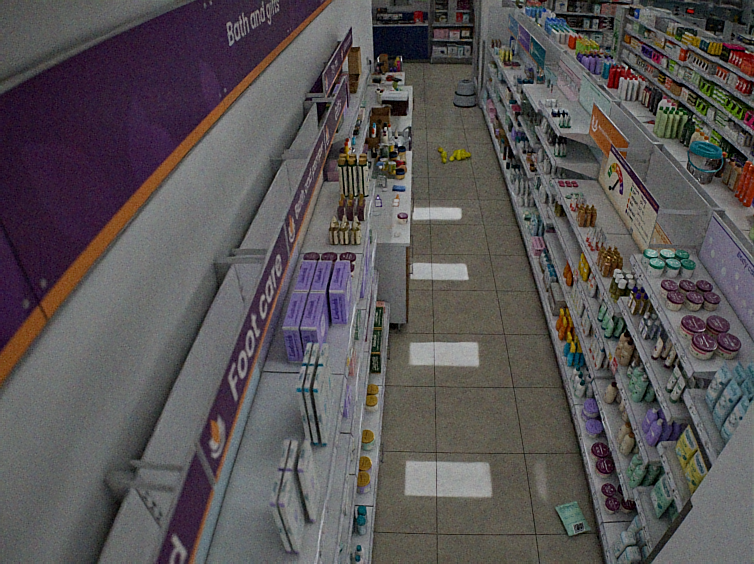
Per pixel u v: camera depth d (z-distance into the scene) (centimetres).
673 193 301.0
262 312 153.2
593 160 440.5
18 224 86.3
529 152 581.4
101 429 116.4
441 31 1126.2
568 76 514.7
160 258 147.3
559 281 425.6
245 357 137.7
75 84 100.4
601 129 384.5
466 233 572.4
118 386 124.6
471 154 742.4
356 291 263.9
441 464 343.5
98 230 112.5
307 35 338.5
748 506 146.2
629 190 301.3
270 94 256.3
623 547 254.9
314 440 189.7
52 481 97.0
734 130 583.4
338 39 475.3
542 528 301.4
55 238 97.2
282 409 205.4
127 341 129.3
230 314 183.7
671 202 304.0
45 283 94.0
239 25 200.1
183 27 149.9
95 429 113.9
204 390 160.0
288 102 293.7
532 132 547.7
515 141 631.0
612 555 265.0
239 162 214.0
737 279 232.2
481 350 428.0
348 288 246.3
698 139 333.3
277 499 141.4
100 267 116.9
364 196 343.6
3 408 84.4
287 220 181.9
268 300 159.5
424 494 326.1
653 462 245.3
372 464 304.7
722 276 246.3
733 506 154.9
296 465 153.9
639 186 286.3
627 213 305.2
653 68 804.2
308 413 180.4
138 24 123.3
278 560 155.7
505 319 457.1
